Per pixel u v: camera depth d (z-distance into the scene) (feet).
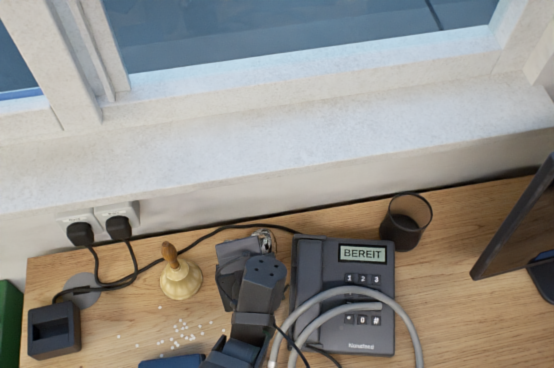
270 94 2.713
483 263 2.673
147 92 2.610
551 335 3.006
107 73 2.487
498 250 2.533
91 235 2.935
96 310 3.116
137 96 2.597
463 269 3.226
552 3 2.515
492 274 2.808
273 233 3.372
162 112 2.681
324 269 3.021
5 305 3.615
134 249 3.324
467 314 3.077
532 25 2.623
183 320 3.078
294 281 3.009
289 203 3.520
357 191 3.548
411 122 2.731
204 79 2.652
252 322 2.246
